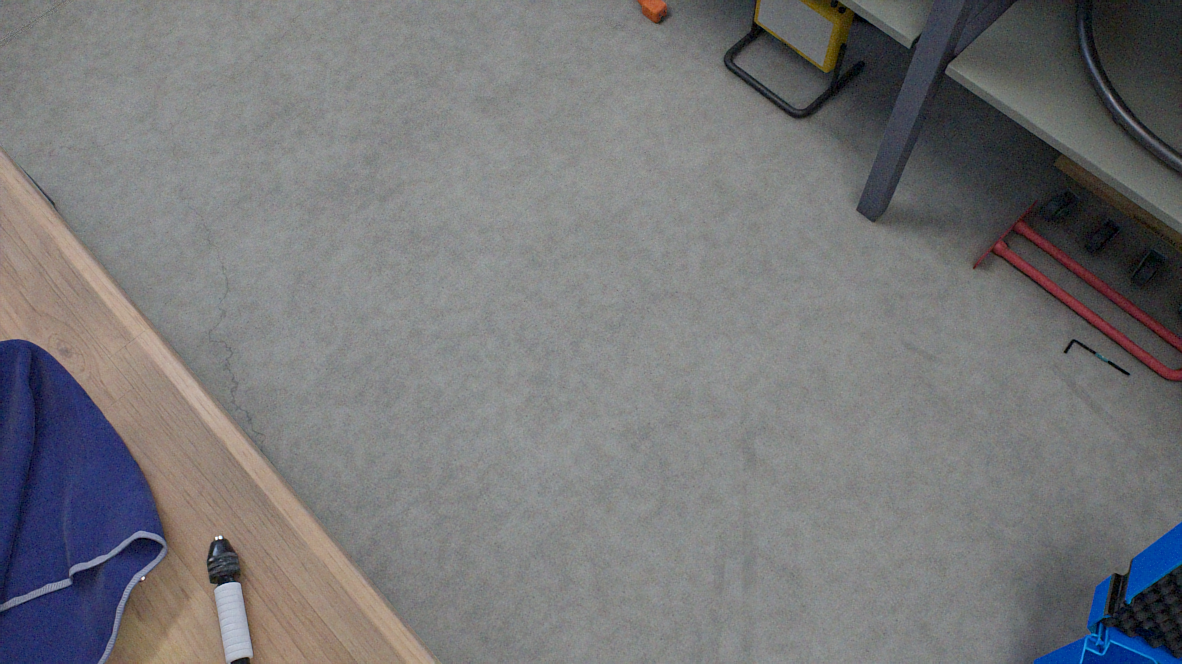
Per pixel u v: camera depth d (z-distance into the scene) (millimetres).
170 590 599
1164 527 1484
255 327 1688
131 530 583
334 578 598
